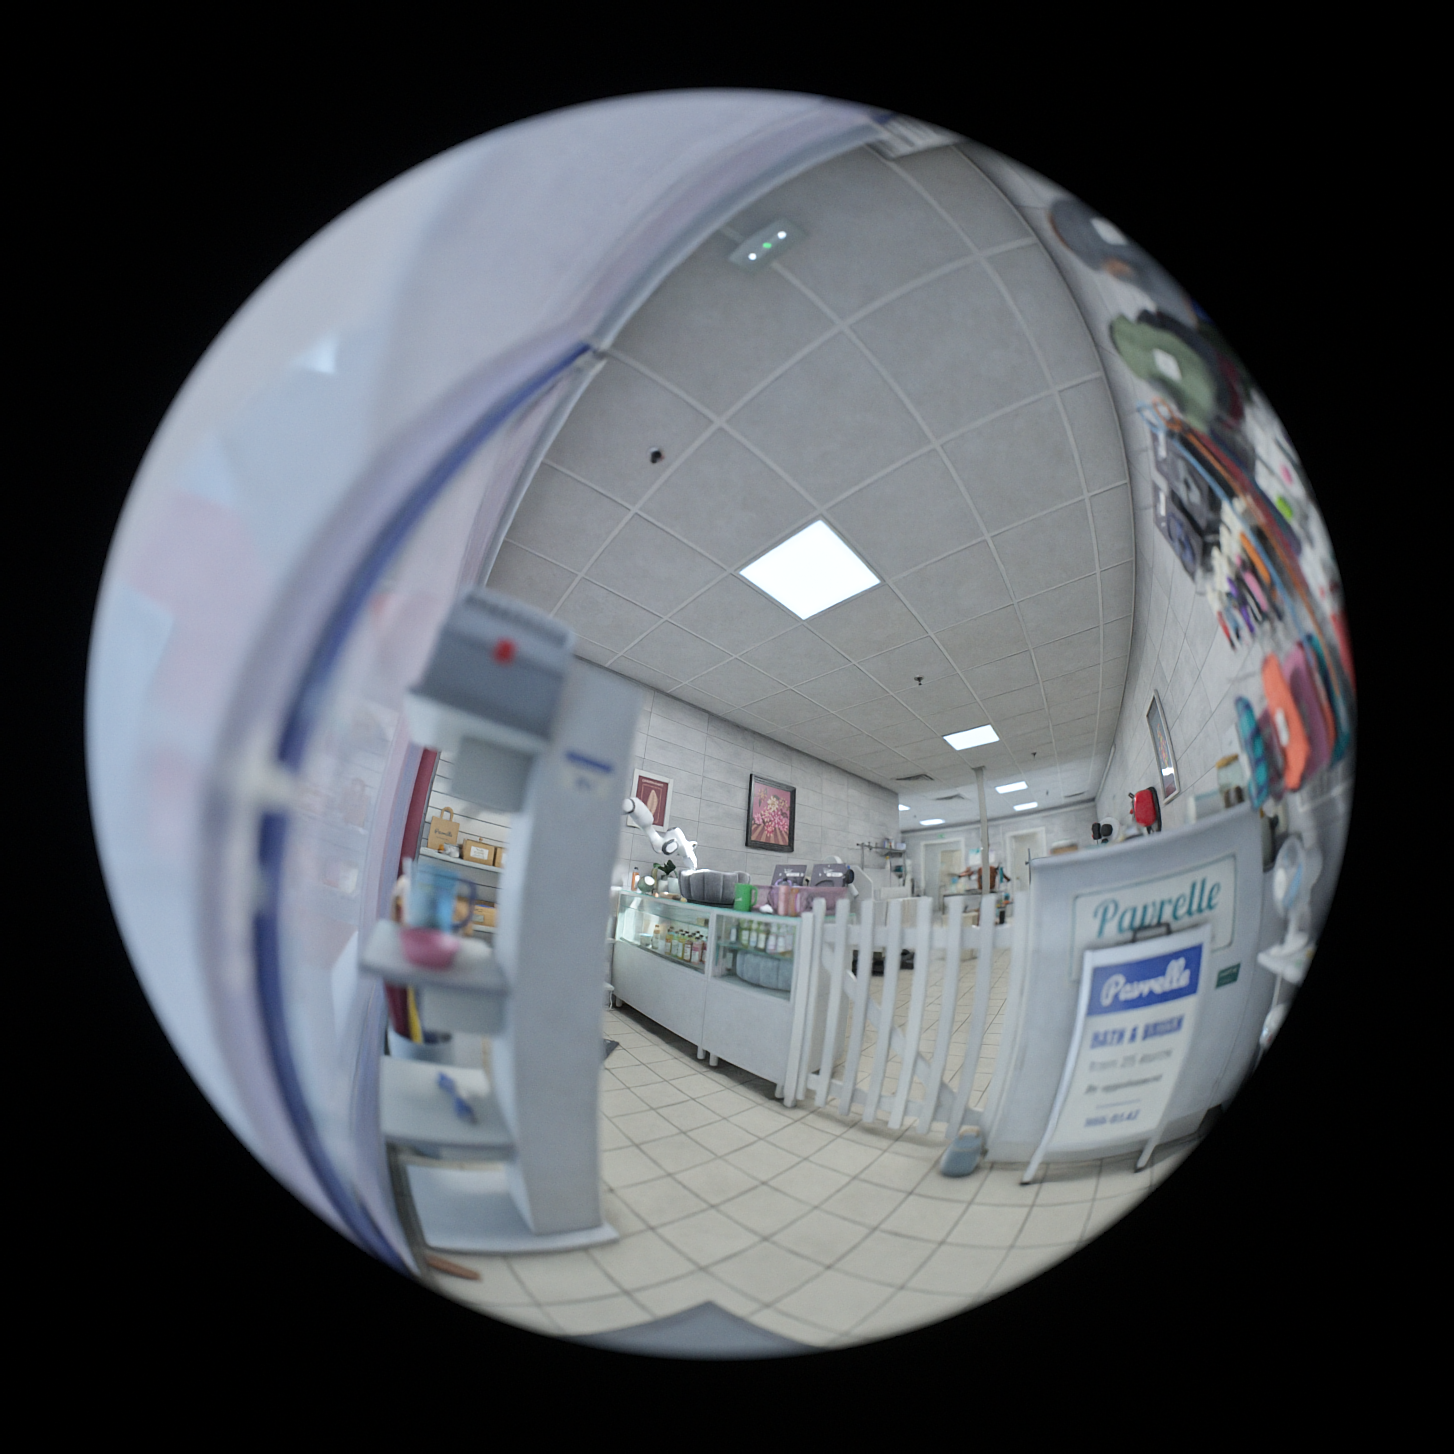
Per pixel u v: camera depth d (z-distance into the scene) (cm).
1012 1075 61.6
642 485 148.9
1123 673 213.3
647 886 253.7
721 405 112.2
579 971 60.8
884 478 132.8
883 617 217.6
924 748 409.2
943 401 93.6
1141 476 70.9
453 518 158.6
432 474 36.3
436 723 61.4
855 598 206.6
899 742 398.5
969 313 57.2
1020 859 1022.5
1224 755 62.5
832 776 479.1
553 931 60.3
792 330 81.3
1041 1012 66.1
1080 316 33.9
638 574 203.6
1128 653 190.8
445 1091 44.4
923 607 203.3
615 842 73.6
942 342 71.8
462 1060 85.7
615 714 80.8
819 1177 61.1
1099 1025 46.6
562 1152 41.3
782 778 413.2
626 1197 48.9
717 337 86.3
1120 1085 28.1
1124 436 66.0
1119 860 66.3
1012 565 158.0
